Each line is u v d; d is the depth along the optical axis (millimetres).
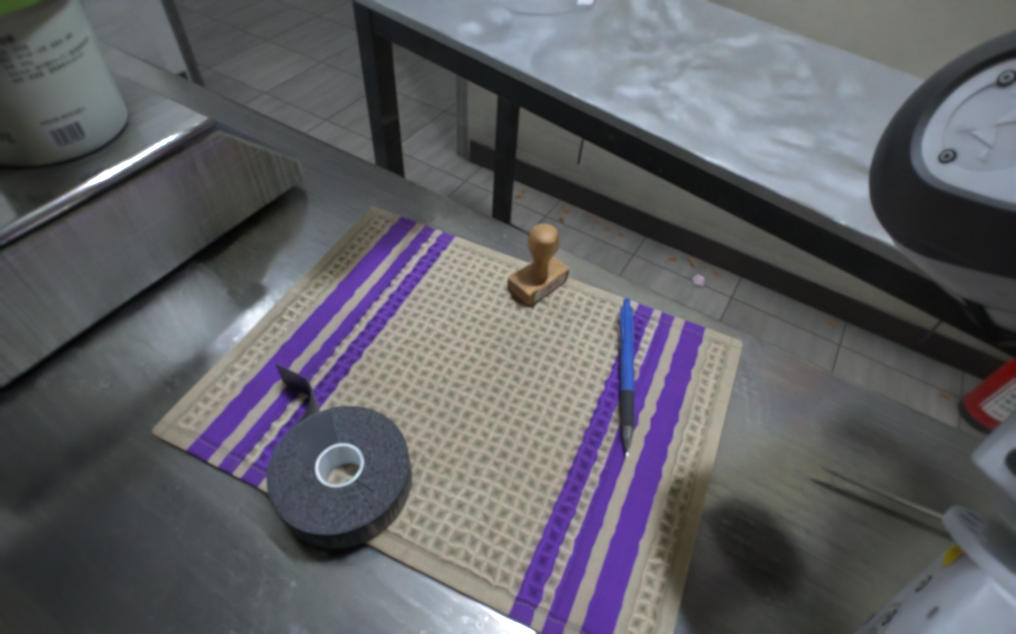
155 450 375
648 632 323
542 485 374
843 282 1509
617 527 360
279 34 2411
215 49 2295
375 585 332
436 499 364
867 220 569
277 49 2328
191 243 470
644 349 452
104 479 361
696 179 645
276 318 447
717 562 354
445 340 444
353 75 2238
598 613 328
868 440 417
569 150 1690
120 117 409
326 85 2178
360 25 870
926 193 197
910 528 376
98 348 422
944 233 196
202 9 2509
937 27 1070
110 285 424
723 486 386
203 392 401
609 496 373
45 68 346
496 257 507
